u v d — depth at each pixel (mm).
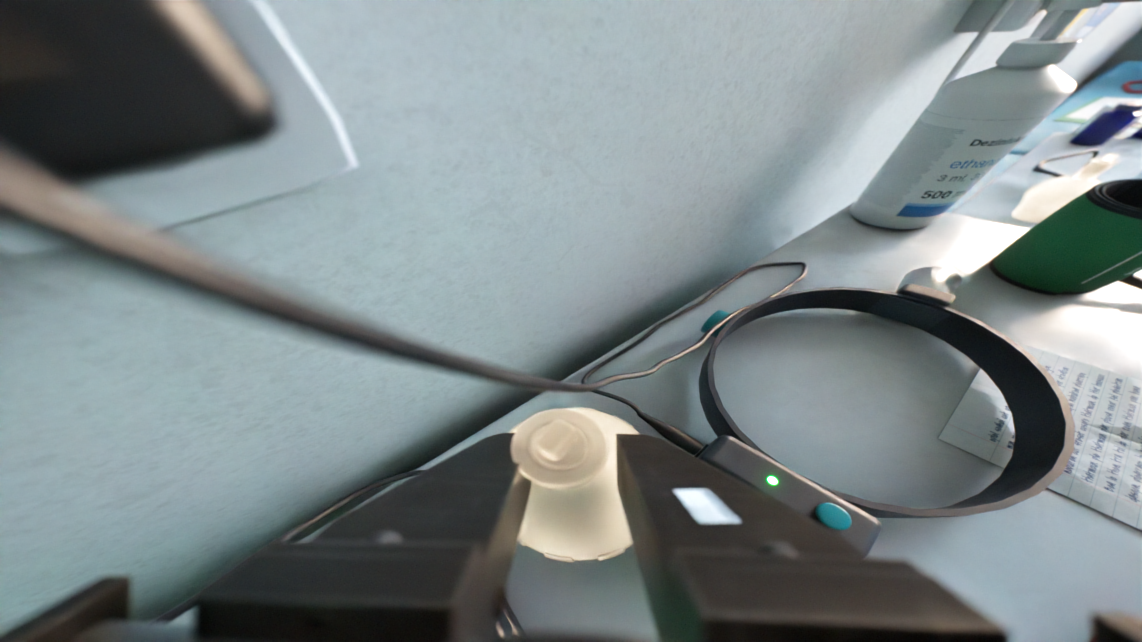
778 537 66
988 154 279
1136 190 247
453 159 129
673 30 146
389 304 158
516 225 170
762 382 239
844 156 371
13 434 109
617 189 195
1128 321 246
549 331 261
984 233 335
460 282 174
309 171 74
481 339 217
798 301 270
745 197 298
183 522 177
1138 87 1065
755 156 260
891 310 257
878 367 239
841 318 274
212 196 68
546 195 168
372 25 92
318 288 133
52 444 117
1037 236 263
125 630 51
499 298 200
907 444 200
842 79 256
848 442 204
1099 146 808
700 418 224
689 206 254
